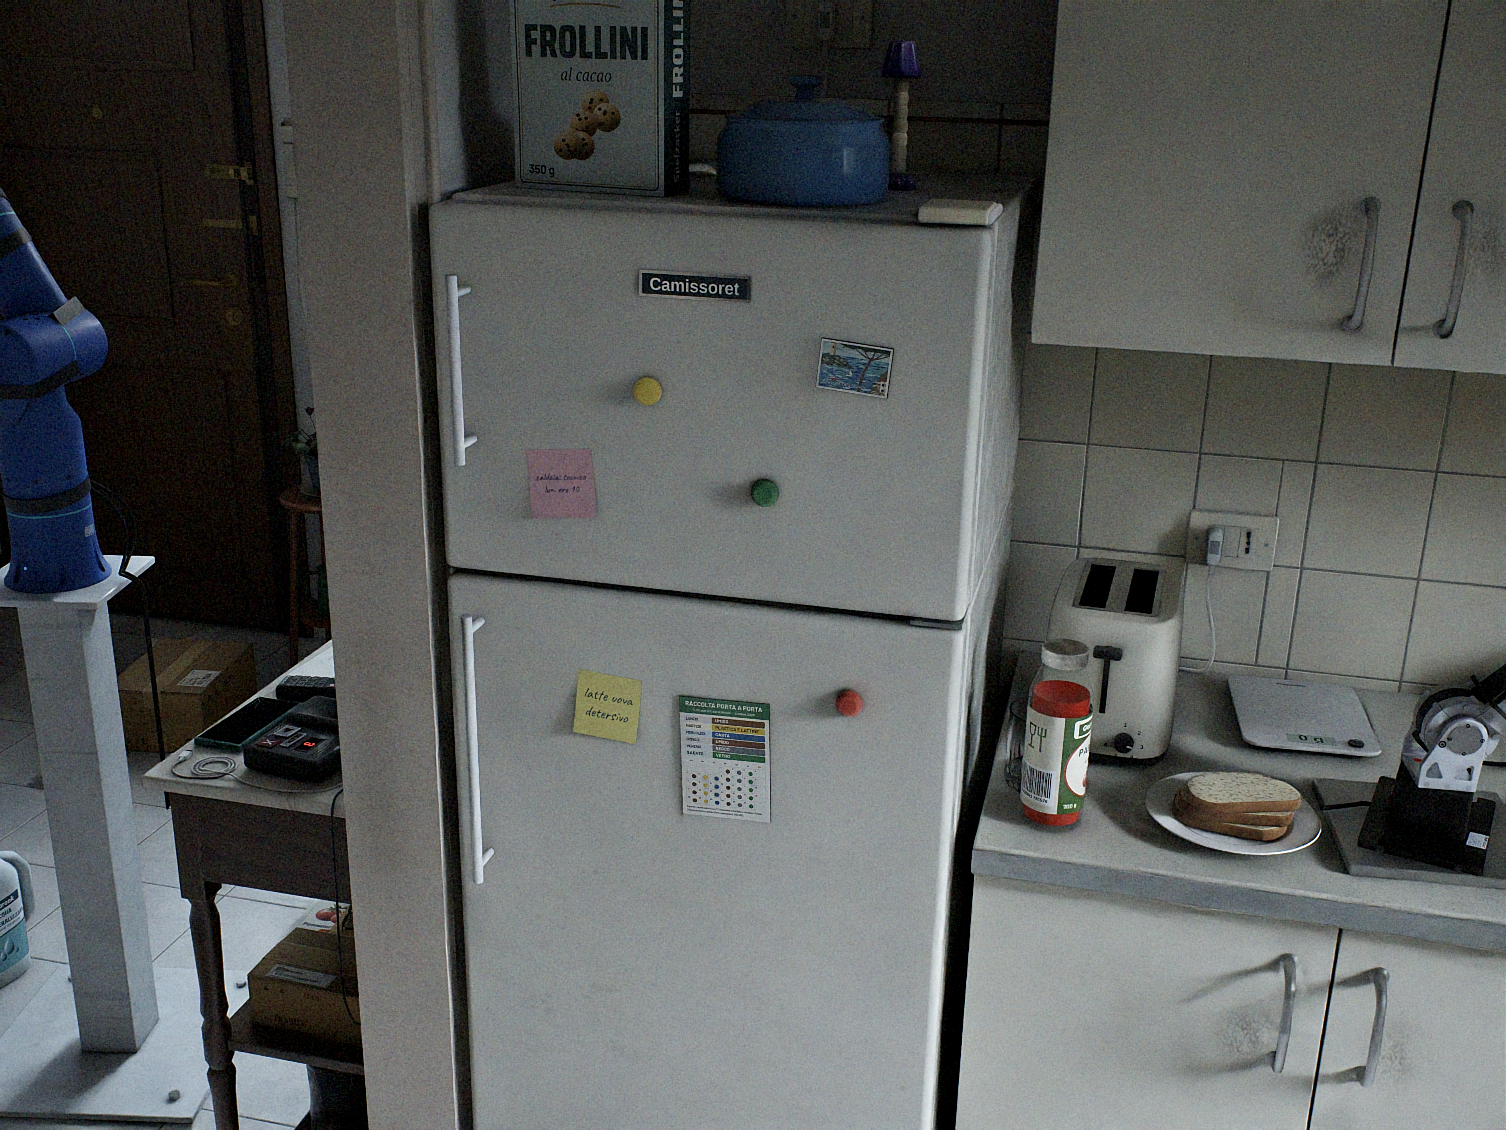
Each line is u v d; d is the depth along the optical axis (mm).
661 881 1813
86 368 2447
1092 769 1912
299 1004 2227
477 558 1737
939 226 1511
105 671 2568
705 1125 1910
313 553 4539
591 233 1584
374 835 1896
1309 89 1646
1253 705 2062
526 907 1873
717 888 1796
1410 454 2056
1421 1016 1680
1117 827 1774
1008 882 1754
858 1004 1799
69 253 4410
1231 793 1756
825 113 1608
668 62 1643
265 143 4151
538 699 1776
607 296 1601
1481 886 1664
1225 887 1668
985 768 2160
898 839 1717
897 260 1514
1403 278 1683
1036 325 1796
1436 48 1605
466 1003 2005
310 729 2127
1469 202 1641
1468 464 2042
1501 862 1690
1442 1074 1696
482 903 1888
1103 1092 1809
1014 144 2057
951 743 1667
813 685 1683
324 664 2427
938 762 1675
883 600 1631
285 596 4592
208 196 4244
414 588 1770
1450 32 1597
